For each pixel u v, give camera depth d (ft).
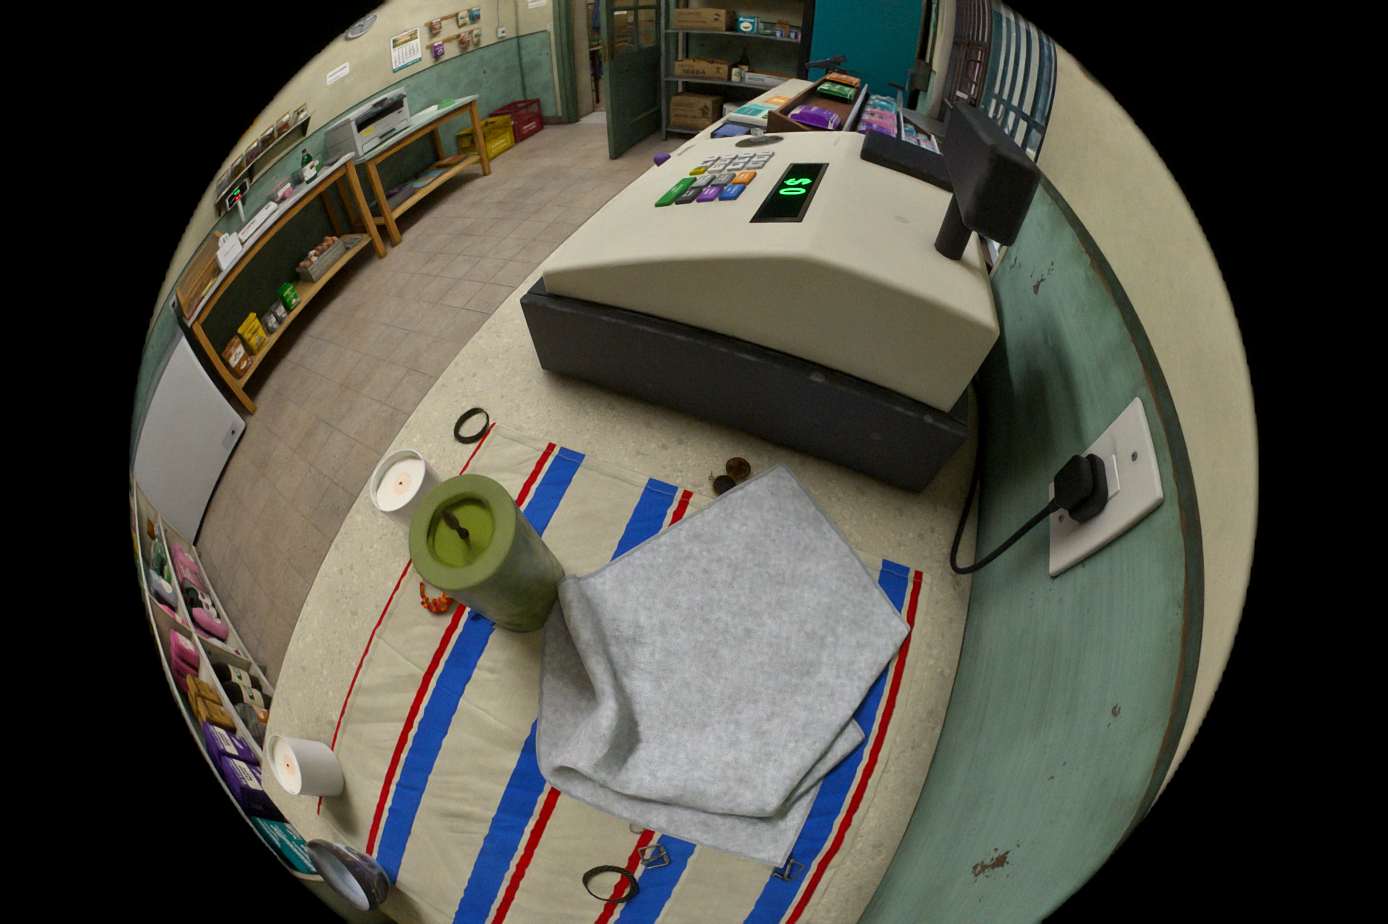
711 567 1.193
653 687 1.037
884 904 0.653
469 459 1.349
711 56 7.984
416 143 7.677
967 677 0.979
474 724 0.963
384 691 0.974
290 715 0.863
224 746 1.149
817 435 1.256
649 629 1.107
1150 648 0.367
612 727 0.894
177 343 2.563
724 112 8.621
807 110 1.615
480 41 6.725
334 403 5.300
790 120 1.495
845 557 1.208
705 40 7.544
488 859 0.766
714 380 1.230
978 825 0.579
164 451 2.766
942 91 3.554
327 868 0.471
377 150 5.411
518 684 1.029
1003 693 0.780
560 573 1.113
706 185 1.207
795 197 1.014
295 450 4.891
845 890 0.745
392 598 1.114
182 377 2.978
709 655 1.080
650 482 1.320
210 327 4.248
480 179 8.865
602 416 1.435
